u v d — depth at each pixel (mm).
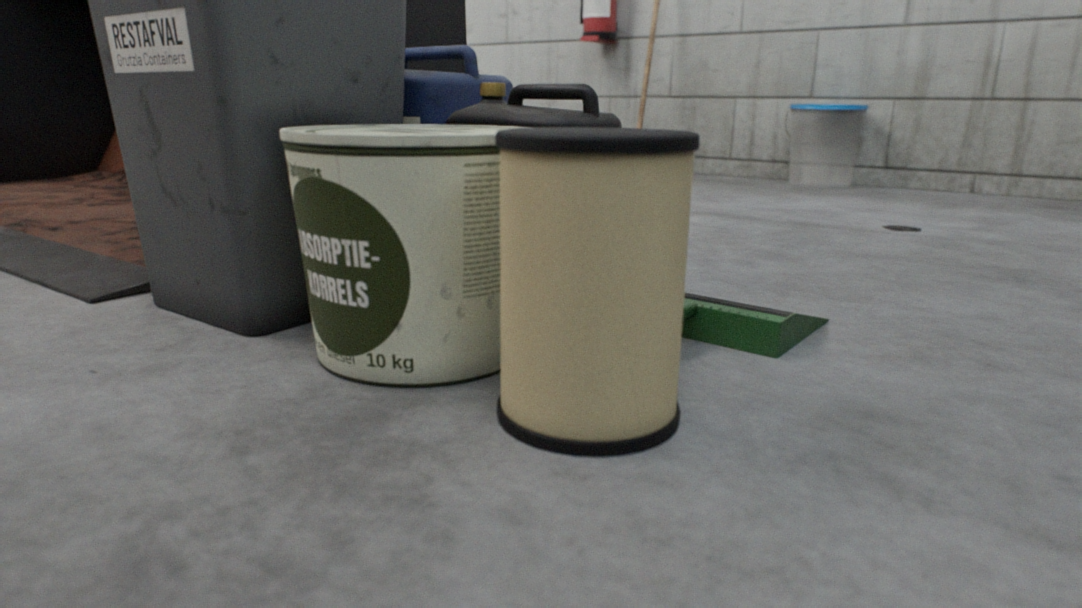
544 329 627
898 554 508
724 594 465
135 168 1009
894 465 633
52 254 1355
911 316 1073
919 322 1044
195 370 836
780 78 2838
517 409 671
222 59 835
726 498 578
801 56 2775
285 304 973
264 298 944
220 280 952
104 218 1748
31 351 893
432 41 1572
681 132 638
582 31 3309
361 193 719
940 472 621
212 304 981
